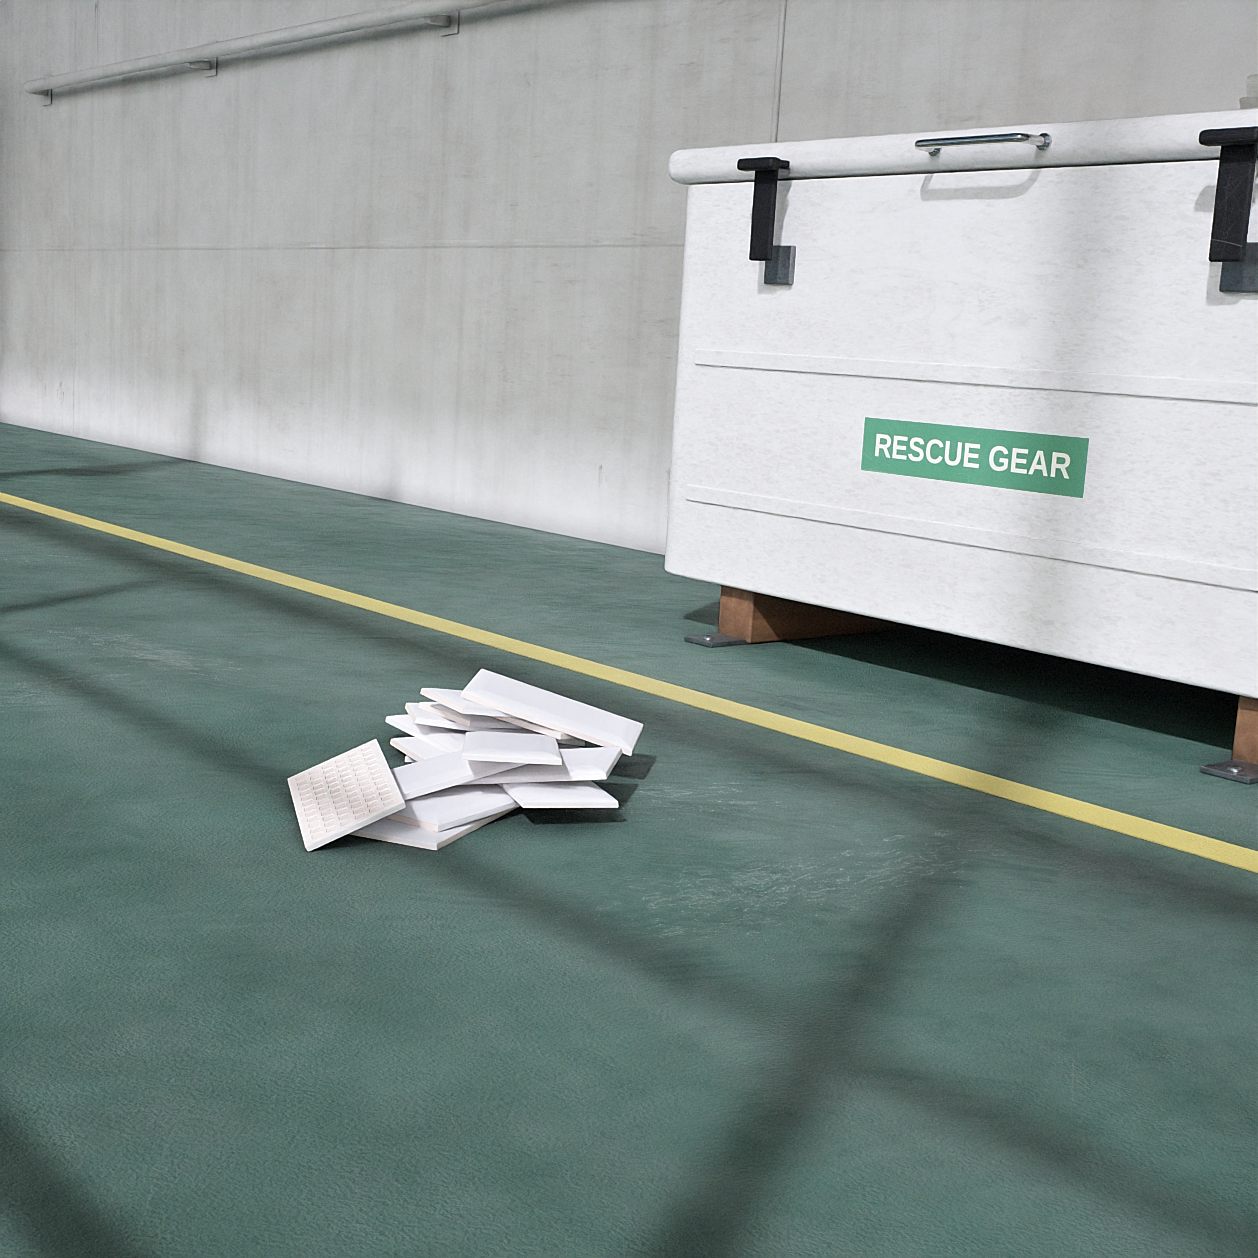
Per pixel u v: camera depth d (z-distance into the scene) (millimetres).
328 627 2071
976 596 1818
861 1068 881
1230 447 1581
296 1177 735
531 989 961
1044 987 1011
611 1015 931
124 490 3524
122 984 934
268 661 1843
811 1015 948
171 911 1053
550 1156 767
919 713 1771
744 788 1428
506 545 2979
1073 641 1727
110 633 1951
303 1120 787
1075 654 1727
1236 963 1072
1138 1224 737
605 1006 943
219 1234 685
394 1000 934
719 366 2100
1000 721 1755
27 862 1130
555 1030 907
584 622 2217
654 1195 737
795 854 1249
